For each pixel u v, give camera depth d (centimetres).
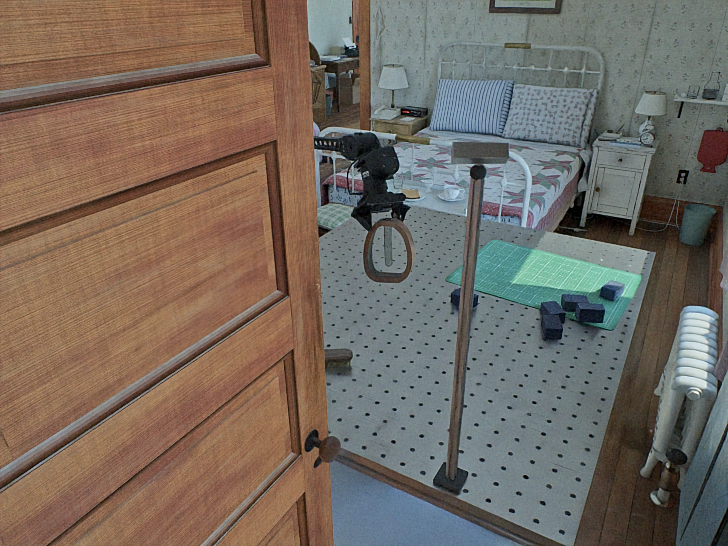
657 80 426.6
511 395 148.8
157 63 65.9
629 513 210.9
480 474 125.0
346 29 949.5
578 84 455.1
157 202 70.7
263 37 78.6
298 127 89.3
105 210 64.6
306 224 97.6
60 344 63.4
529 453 130.5
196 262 78.4
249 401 96.9
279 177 88.4
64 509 68.4
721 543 126.0
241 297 88.5
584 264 216.9
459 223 255.1
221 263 82.7
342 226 252.7
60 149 57.3
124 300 69.5
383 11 511.3
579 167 435.9
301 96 88.1
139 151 65.4
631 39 424.2
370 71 541.8
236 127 77.8
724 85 407.1
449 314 185.3
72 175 59.1
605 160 428.7
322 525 132.4
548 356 164.2
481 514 117.7
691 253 411.8
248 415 97.7
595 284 202.6
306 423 114.3
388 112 512.5
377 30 521.6
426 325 179.4
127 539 79.7
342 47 908.2
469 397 148.2
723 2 388.4
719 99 405.8
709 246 422.4
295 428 111.9
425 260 221.4
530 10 448.2
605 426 138.3
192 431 85.6
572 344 169.6
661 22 410.6
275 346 98.4
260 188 86.7
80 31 56.9
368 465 130.2
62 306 62.5
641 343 309.8
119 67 61.9
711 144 420.9
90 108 59.0
